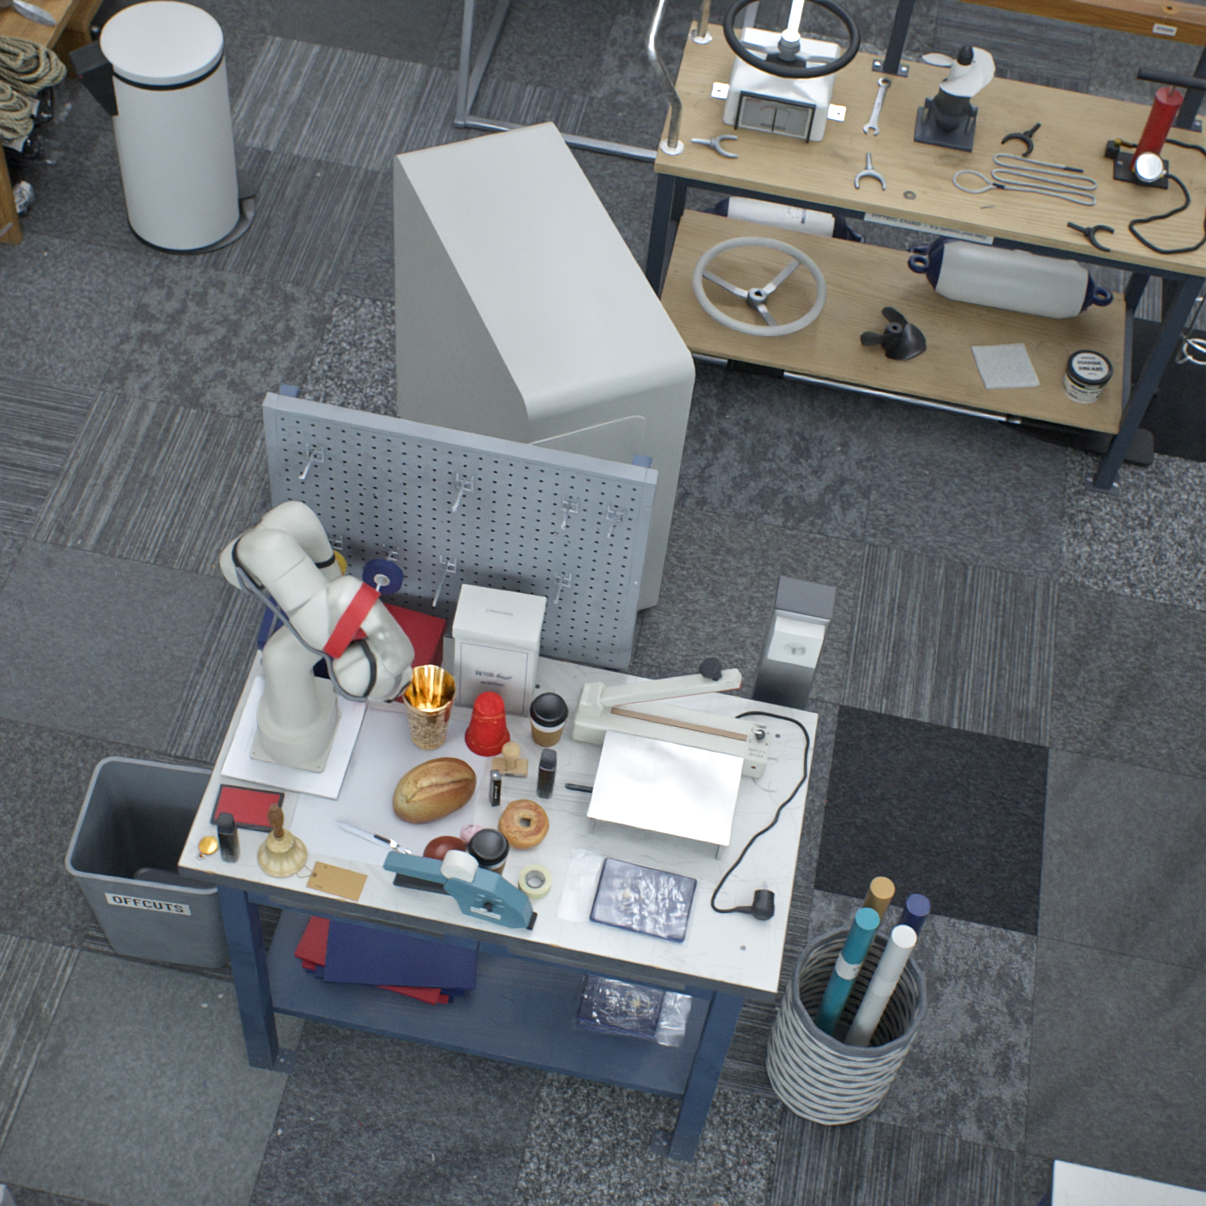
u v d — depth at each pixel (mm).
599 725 3266
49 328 5004
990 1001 4078
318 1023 3929
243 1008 3636
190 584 4555
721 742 3265
